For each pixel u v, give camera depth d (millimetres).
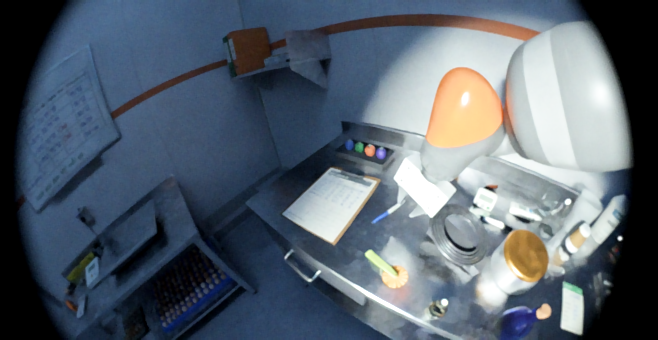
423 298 322
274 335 906
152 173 1000
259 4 927
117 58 525
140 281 485
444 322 259
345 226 537
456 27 434
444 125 242
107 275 405
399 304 327
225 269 918
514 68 87
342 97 1019
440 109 243
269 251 1502
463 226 445
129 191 863
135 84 711
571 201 283
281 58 897
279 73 1236
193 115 1150
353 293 445
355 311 837
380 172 722
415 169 363
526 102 82
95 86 461
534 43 57
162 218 820
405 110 812
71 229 431
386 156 768
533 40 58
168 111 982
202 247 775
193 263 1118
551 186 359
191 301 880
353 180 703
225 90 1284
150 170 982
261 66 1128
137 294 852
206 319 967
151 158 970
